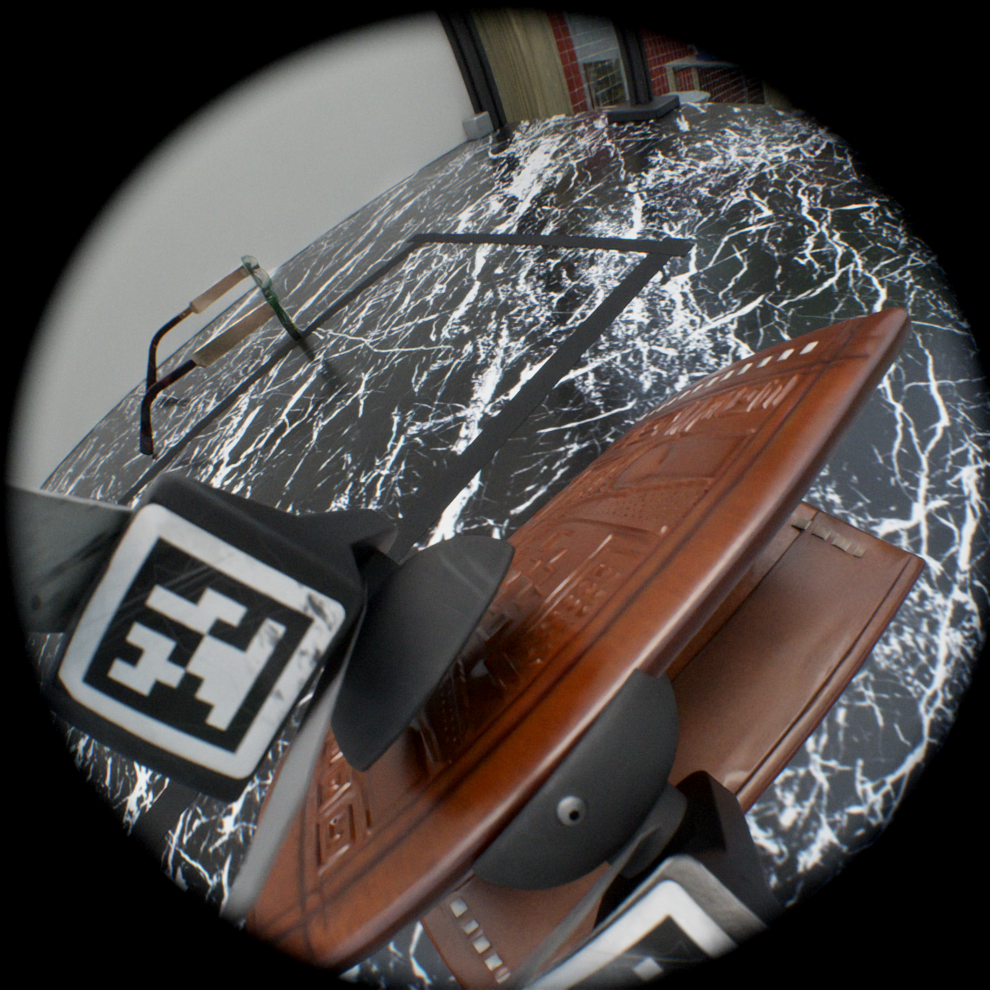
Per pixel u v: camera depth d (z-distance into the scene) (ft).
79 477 1.069
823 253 0.634
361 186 1.589
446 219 1.219
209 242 1.300
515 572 0.315
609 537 0.260
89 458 1.118
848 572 0.350
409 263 1.097
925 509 0.373
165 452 0.939
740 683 0.333
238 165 1.254
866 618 0.320
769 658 0.336
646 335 0.641
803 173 0.812
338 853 0.190
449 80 1.628
